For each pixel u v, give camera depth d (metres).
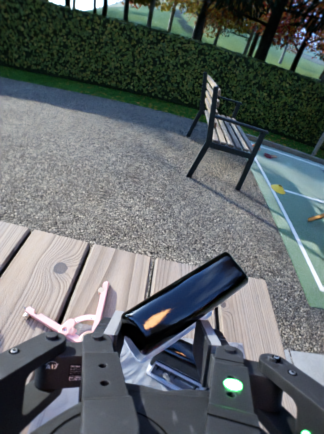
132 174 2.199
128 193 1.954
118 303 0.371
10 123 2.497
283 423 0.085
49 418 0.240
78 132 2.666
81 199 1.760
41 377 0.088
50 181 1.841
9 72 4.219
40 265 0.388
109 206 1.773
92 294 0.372
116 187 1.981
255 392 0.092
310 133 4.849
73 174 1.987
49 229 1.463
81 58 4.337
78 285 0.379
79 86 4.352
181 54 4.204
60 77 4.593
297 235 2.056
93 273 0.403
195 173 2.509
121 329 0.123
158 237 1.641
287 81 4.300
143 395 0.069
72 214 1.616
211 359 0.106
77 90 4.093
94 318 0.332
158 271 0.439
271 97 4.500
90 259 0.424
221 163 2.891
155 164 2.457
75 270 0.398
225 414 0.053
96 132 2.769
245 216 2.100
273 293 1.480
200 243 1.692
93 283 0.388
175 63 4.321
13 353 0.078
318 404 0.070
